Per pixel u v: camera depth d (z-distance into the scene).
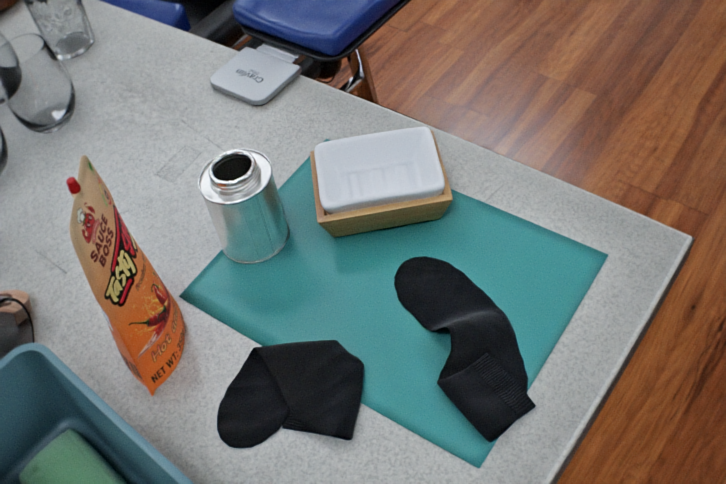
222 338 0.691
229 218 0.692
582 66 1.995
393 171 0.761
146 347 0.635
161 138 0.875
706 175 1.708
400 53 2.118
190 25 1.419
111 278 0.577
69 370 0.573
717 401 1.365
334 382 0.637
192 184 0.820
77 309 0.733
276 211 0.716
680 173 1.721
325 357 0.650
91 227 0.553
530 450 0.588
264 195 0.689
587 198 0.739
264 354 0.660
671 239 0.695
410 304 0.684
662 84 1.917
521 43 2.085
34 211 0.828
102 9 1.078
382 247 0.731
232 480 0.604
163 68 0.961
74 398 0.607
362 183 0.754
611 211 0.725
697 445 1.318
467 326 0.637
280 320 0.694
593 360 0.629
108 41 1.021
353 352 0.664
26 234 0.808
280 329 0.688
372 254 0.728
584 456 1.339
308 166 0.812
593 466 1.324
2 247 0.800
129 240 0.611
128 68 0.973
